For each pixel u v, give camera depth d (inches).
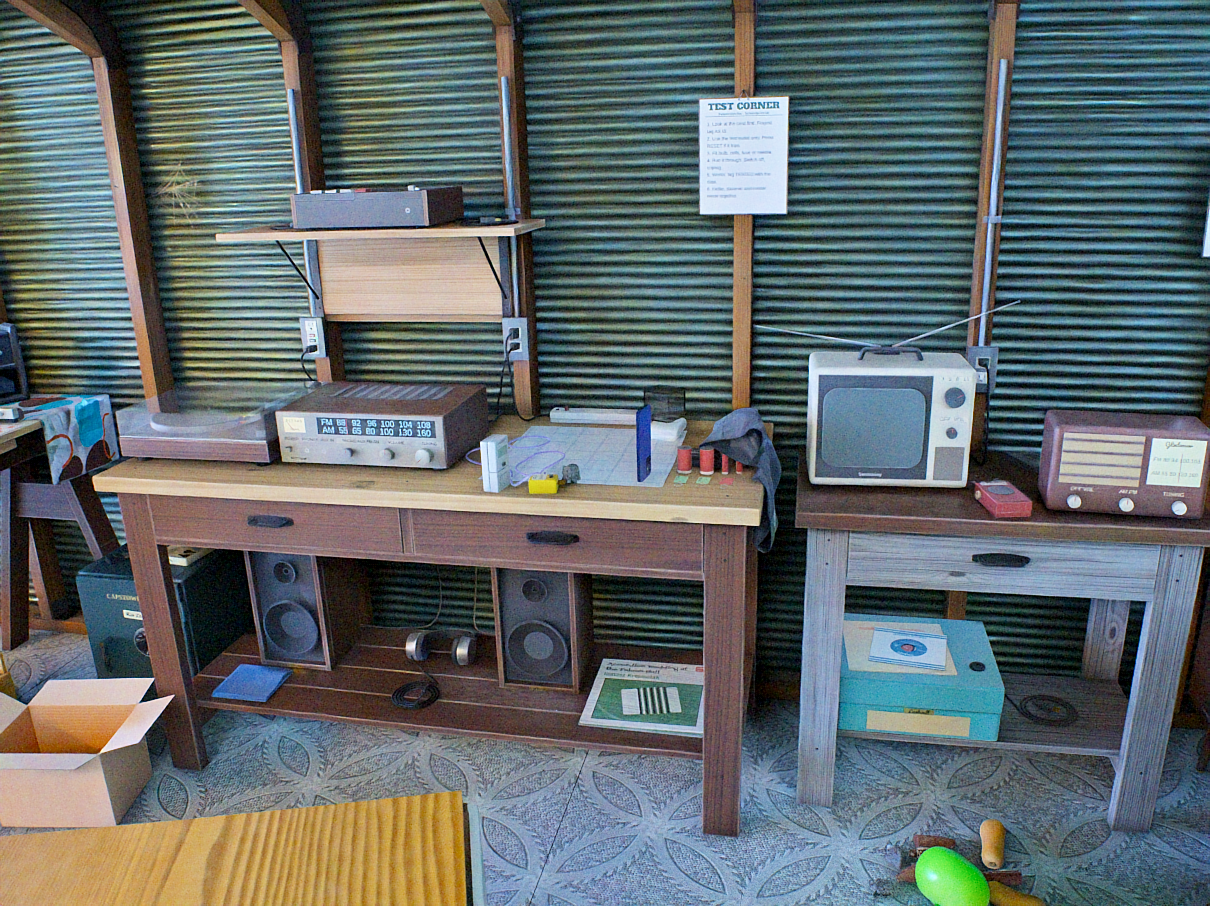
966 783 95.82
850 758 100.61
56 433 106.52
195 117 108.70
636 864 86.50
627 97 98.41
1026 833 88.31
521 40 98.26
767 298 101.87
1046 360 97.78
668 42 96.05
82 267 117.55
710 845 88.62
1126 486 78.35
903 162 95.02
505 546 84.86
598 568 83.74
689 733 92.03
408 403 90.99
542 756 102.66
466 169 104.09
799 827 90.57
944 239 96.46
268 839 45.52
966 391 83.45
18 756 88.75
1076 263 94.40
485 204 104.86
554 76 99.18
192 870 43.47
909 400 84.21
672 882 84.18
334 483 86.33
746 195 95.33
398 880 42.81
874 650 94.10
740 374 101.18
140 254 112.49
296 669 105.90
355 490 84.56
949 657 92.46
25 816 91.91
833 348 102.14
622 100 98.51
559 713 96.48
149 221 113.73
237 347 116.44
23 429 101.98
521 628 99.00
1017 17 85.67
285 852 44.64
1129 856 84.60
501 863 87.05
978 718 88.44
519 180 99.66
